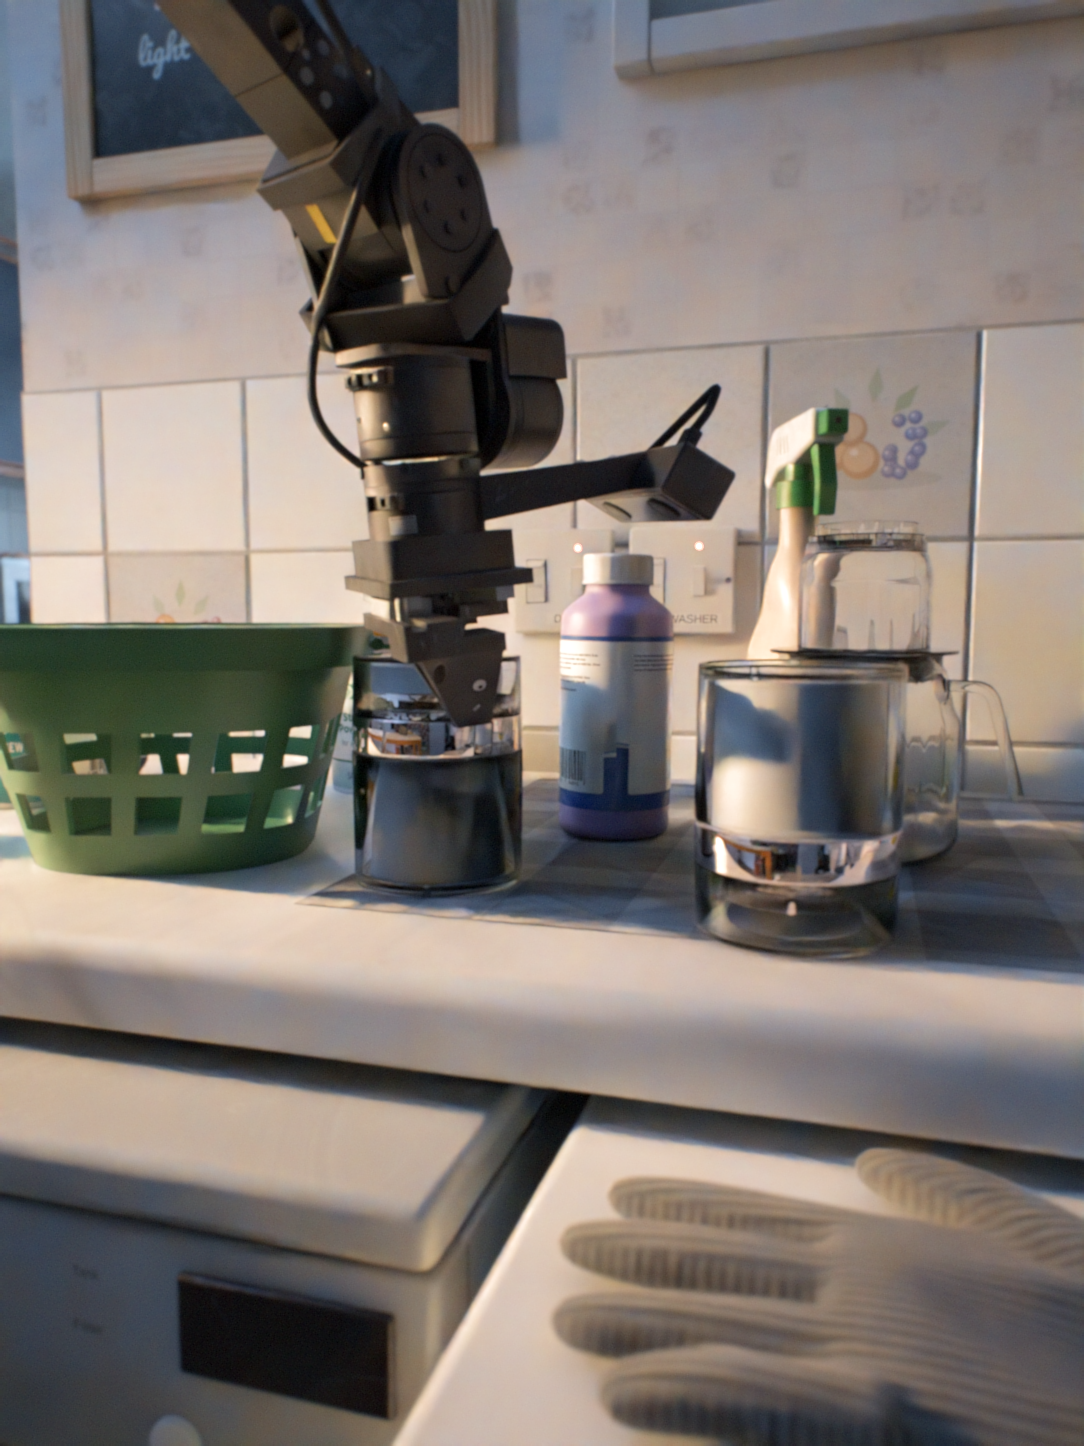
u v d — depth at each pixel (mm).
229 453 981
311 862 587
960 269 799
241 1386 356
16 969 455
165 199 982
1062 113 771
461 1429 245
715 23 808
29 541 1056
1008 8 753
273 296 961
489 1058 396
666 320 864
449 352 498
